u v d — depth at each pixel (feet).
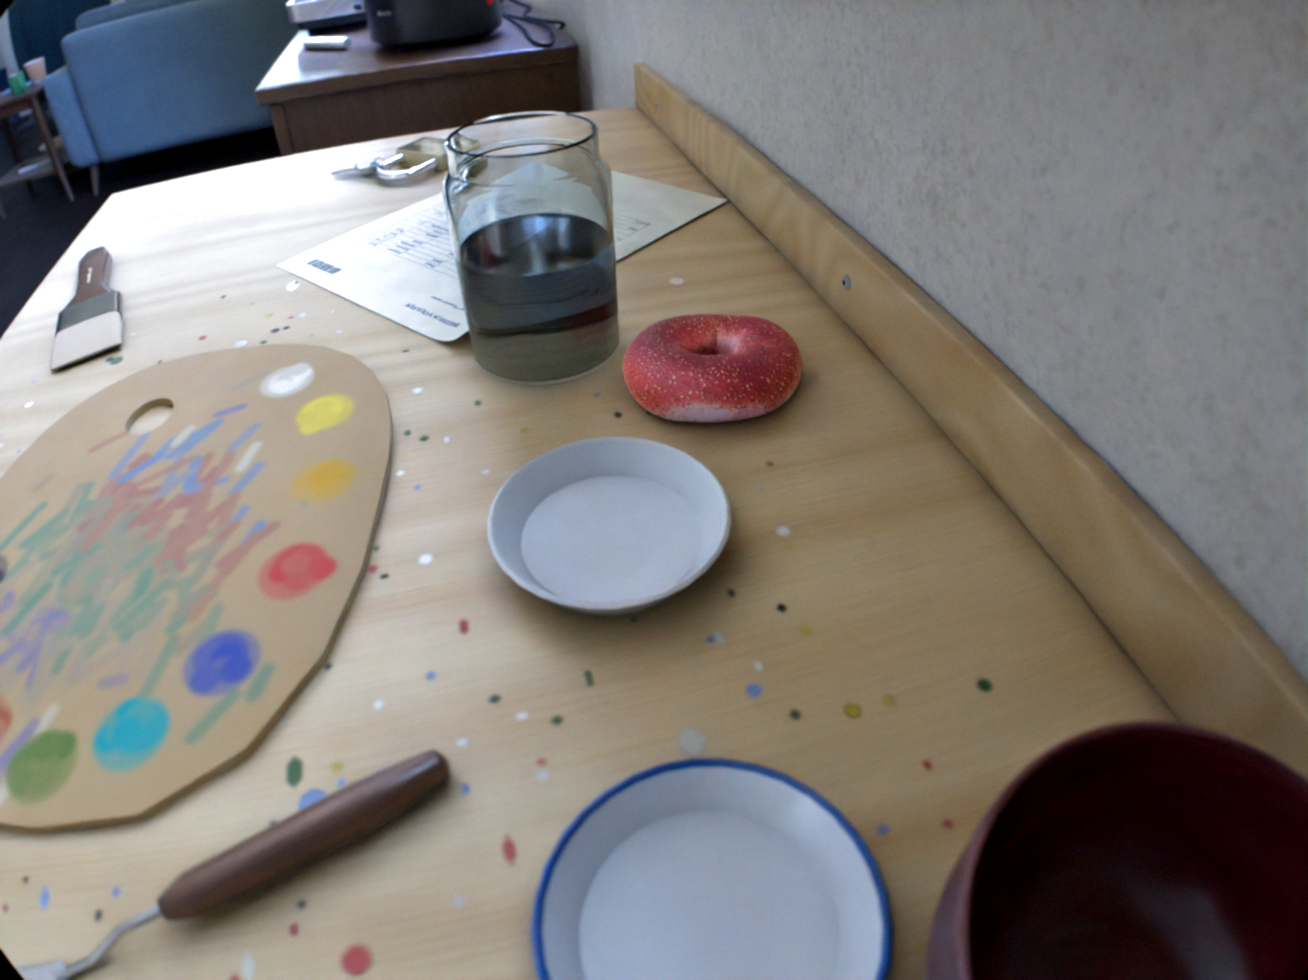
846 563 1.011
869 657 0.899
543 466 1.082
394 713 0.845
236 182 2.214
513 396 1.300
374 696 0.862
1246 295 0.669
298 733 0.821
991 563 1.006
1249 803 0.544
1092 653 0.890
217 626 0.913
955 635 0.919
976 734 0.816
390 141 2.422
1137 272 0.805
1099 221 0.843
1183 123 0.687
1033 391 1.039
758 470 1.152
